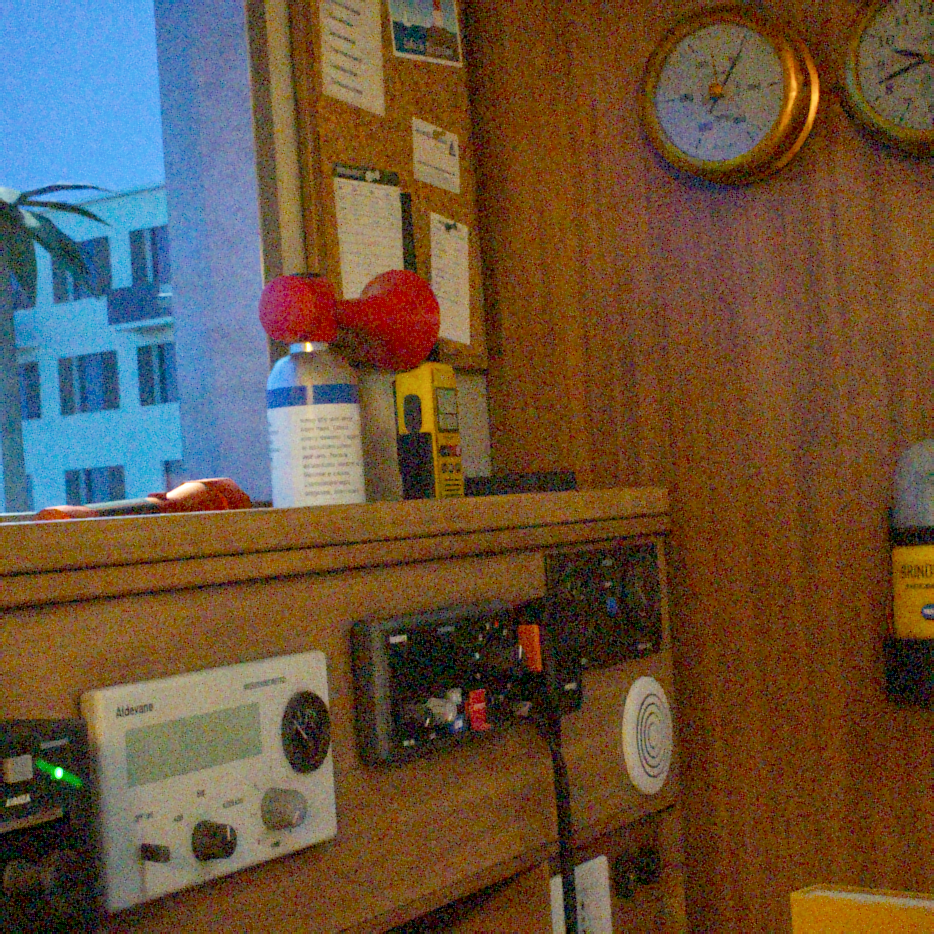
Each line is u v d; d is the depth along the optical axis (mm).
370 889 1268
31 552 988
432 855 1342
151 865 1044
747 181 1723
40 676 1000
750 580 1736
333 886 1229
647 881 1696
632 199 1783
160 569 1082
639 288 1781
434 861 1344
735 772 1745
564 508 1549
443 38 1795
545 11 1821
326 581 1247
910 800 1672
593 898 1593
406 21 1735
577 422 1812
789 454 1717
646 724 1666
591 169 1802
